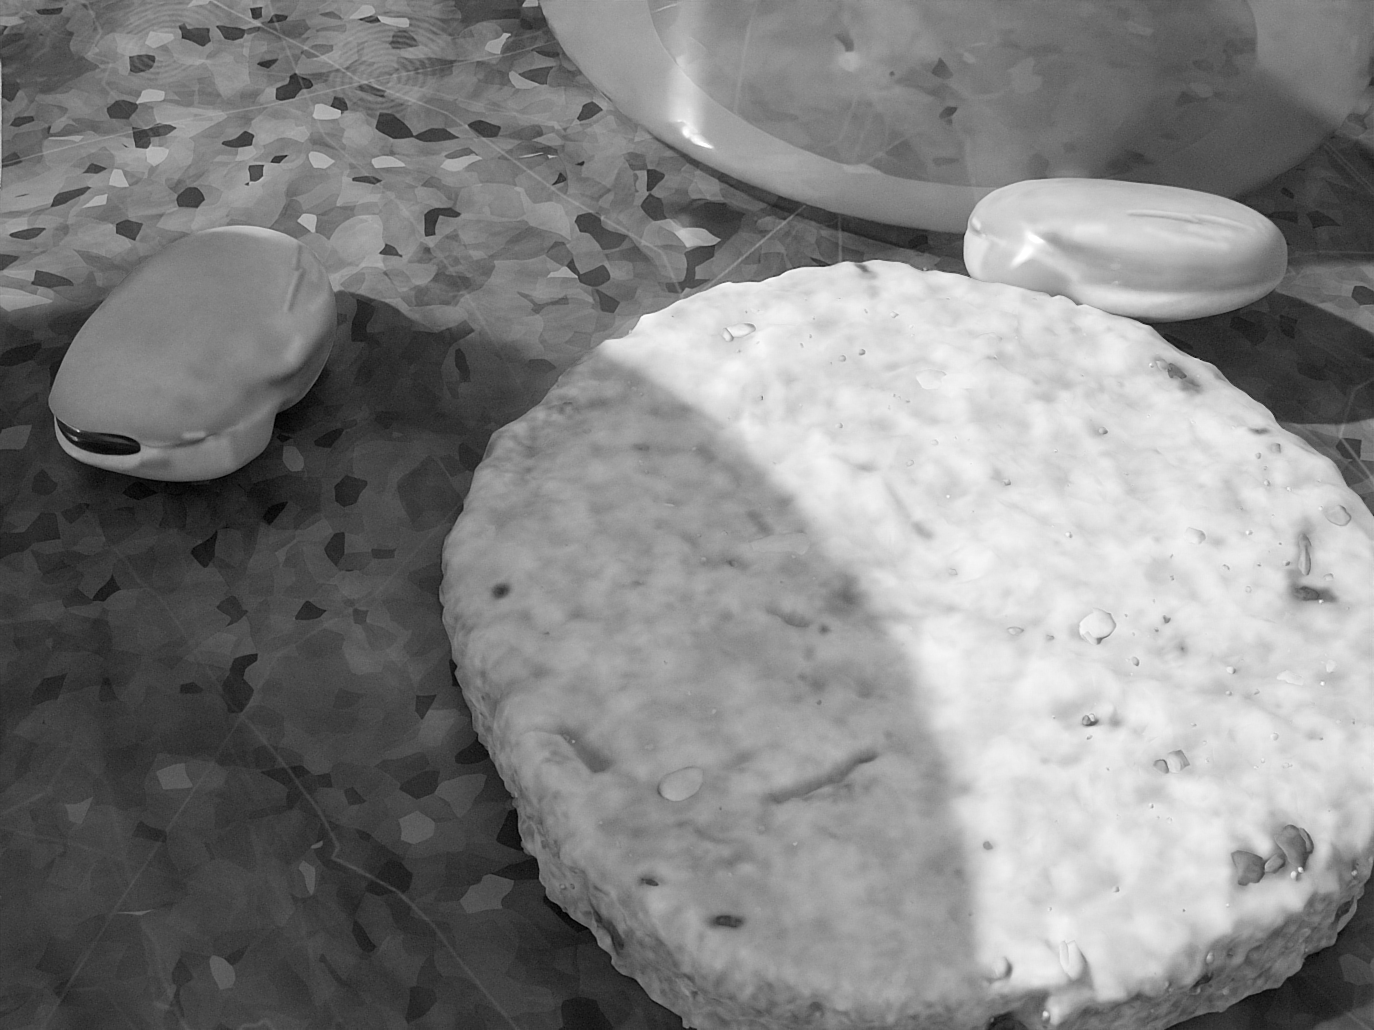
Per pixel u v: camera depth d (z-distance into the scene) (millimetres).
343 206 220
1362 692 165
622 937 165
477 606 177
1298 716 164
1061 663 168
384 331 210
